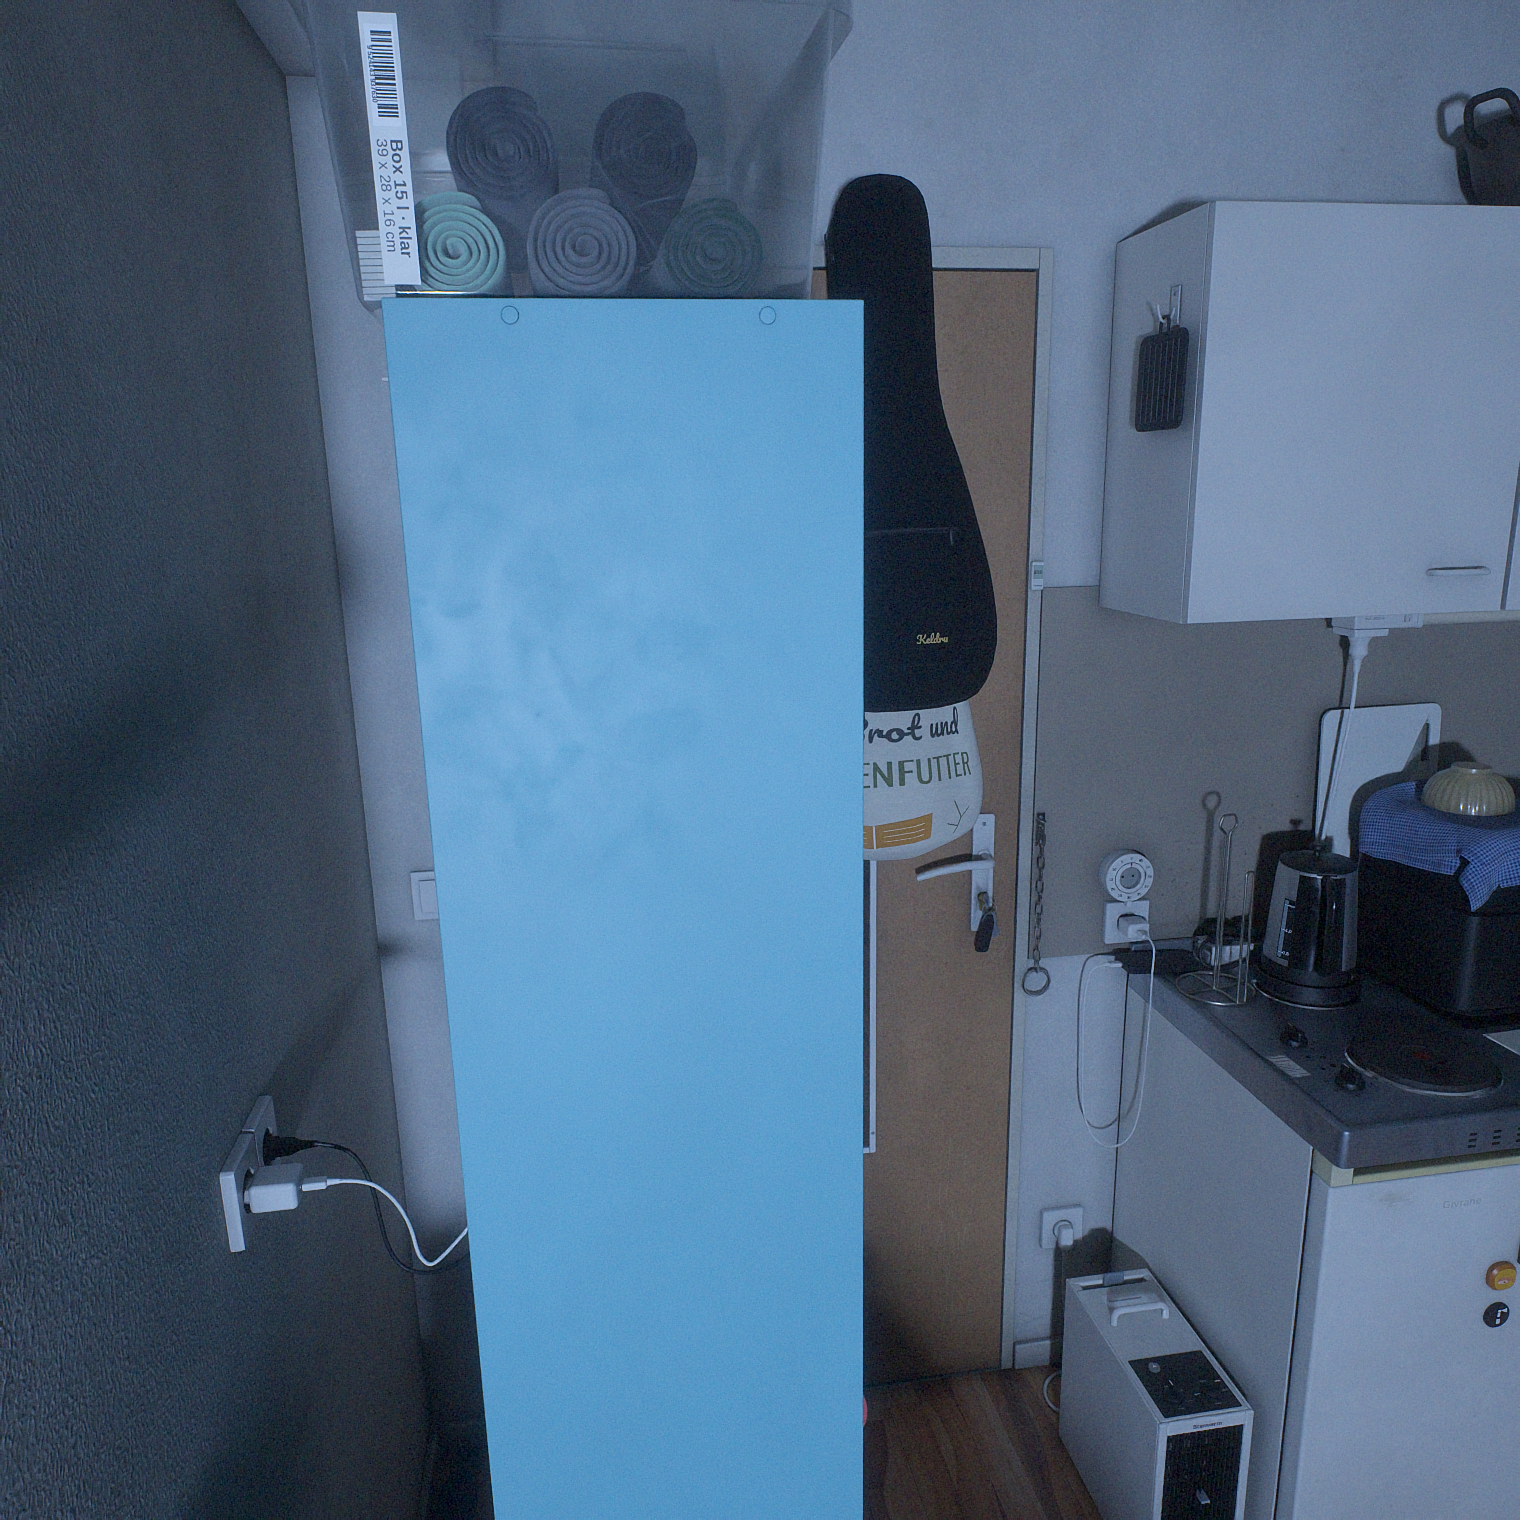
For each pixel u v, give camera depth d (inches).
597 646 23.82
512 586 23.26
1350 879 71.82
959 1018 80.35
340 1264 57.27
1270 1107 64.95
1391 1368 64.13
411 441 22.32
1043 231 69.08
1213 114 69.10
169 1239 35.21
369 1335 63.04
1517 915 68.65
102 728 32.52
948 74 66.17
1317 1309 62.36
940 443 62.70
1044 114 67.53
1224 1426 66.90
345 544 66.79
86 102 34.05
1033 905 79.28
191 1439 36.03
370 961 69.66
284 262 58.11
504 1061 25.63
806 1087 27.01
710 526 23.63
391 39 20.98
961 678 64.25
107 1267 30.76
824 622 24.48
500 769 24.09
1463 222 61.41
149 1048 34.54
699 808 24.99
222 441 45.66
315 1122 53.98
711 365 22.89
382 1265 67.78
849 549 24.21
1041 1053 82.41
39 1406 26.71
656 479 23.23
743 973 26.07
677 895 25.38
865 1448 81.12
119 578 34.39
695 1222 27.37
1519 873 67.62
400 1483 69.29
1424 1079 63.01
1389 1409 64.83
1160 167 69.32
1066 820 78.18
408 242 22.05
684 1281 27.70
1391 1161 59.63
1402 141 71.33
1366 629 74.01
